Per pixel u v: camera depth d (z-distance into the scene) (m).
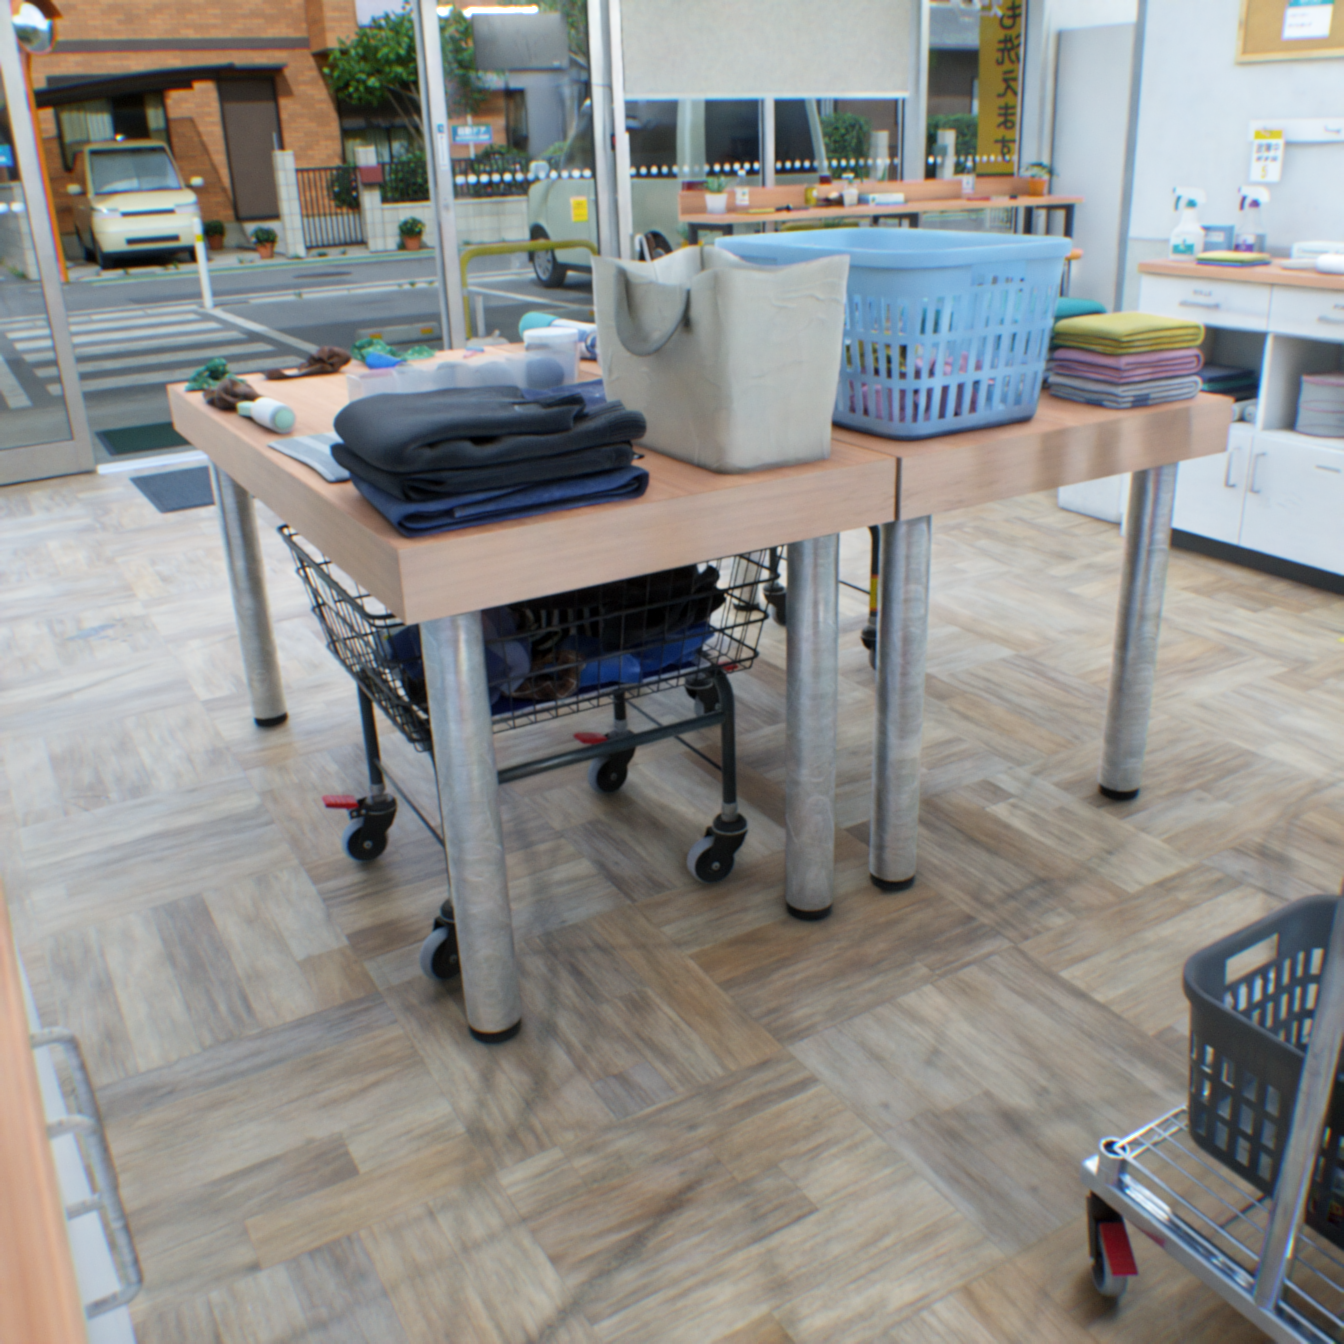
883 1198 1.537
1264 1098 1.229
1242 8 3.625
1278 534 3.538
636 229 10.367
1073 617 3.382
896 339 1.823
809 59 6.590
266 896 2.226
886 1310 1.385
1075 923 2.066
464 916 1.754
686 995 1.928
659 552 1.651
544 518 1.565
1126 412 2.055
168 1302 1.420
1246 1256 1.428
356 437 1.564
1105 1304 1.378
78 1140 1.668
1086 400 2.123
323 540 1.761
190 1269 1.464
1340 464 3.325
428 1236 1.505
